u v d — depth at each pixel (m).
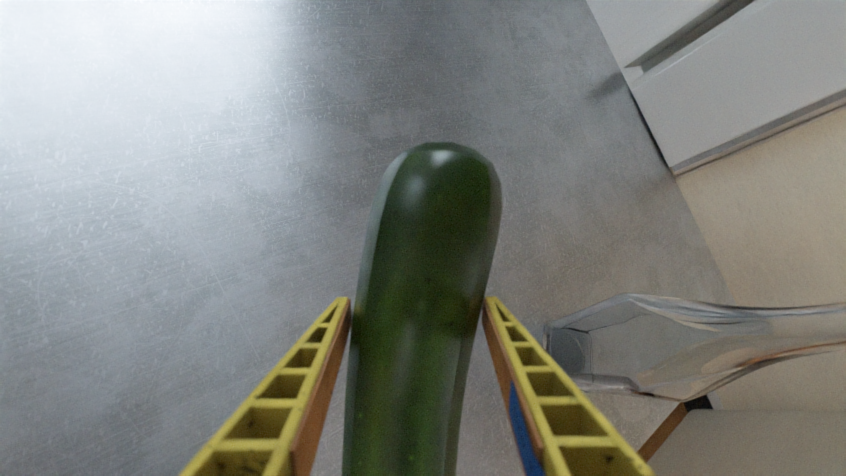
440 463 0.146
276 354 0.305
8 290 0.245
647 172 0.616
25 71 0.279
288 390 0.118
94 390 0.251
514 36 0.552
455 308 0.143
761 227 1.587
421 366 0.142
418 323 0.141
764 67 0.529
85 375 0.251
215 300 0.295
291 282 0.324
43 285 0.253
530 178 0.490
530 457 0.096
